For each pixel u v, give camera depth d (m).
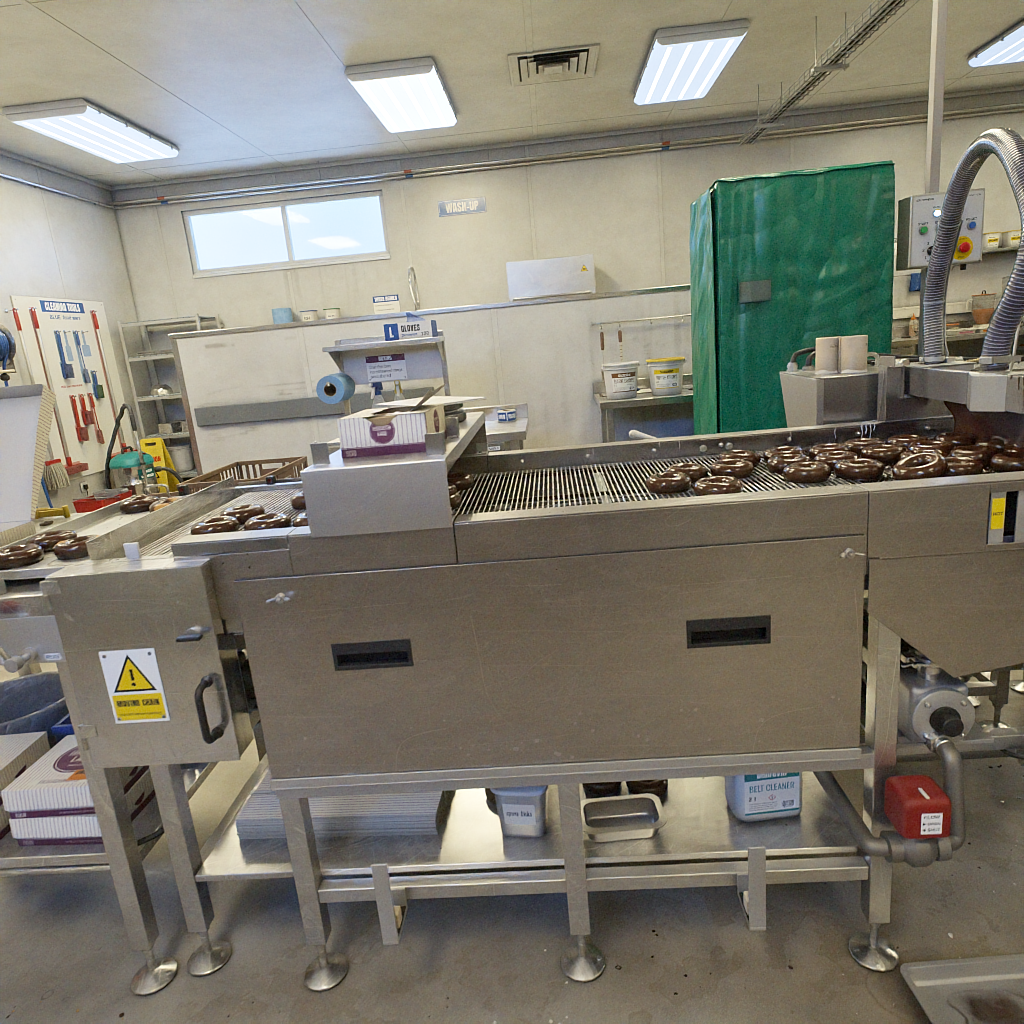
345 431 1.259
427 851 1.452
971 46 5.210
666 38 4.403
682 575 1.190
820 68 4.463
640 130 6.537
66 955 1.570
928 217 2.823
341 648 1.247
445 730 1.280
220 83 4.597
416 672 1.255
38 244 5.844
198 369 4.519
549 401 4.470
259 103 5.018
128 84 4.478
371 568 1.217
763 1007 1.306
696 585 1.193
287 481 1.934
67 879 1.808
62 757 1.572
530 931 1.519
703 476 1.523
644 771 1.294
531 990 1.382
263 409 4.537
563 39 4.405
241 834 1.536
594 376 4.421
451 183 6.744
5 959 1.575
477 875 1.398
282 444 4.612
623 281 6.889
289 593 1.229
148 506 1.809
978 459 1.422
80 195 6.430
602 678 1.242
